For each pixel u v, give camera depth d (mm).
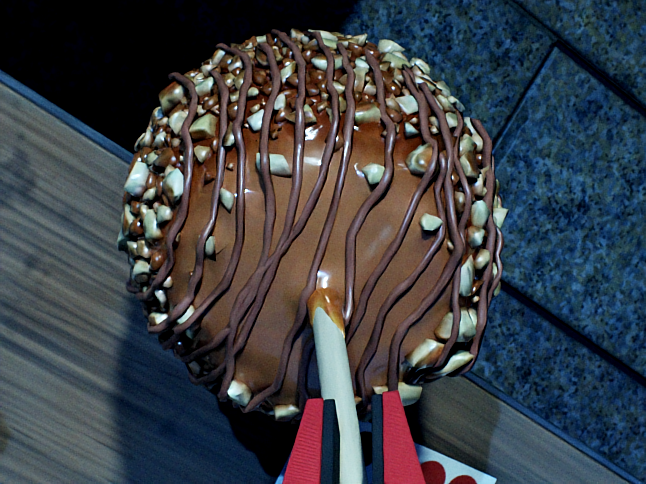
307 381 333
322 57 330
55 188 416
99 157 420
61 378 427
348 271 316
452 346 340
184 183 318
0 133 407
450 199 321
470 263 328
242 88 324
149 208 332
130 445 439
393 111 322
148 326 337
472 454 489
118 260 428
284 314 322
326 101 319
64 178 417
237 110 319
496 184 348
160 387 440
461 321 328
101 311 428
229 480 454
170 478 446
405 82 332
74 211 420
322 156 312
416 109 327
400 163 318
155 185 330
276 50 333
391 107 324
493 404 488
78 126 416
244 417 453
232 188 315
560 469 504
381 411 247
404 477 229
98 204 422
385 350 329
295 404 339
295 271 318
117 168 423
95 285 426
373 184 314
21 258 416
